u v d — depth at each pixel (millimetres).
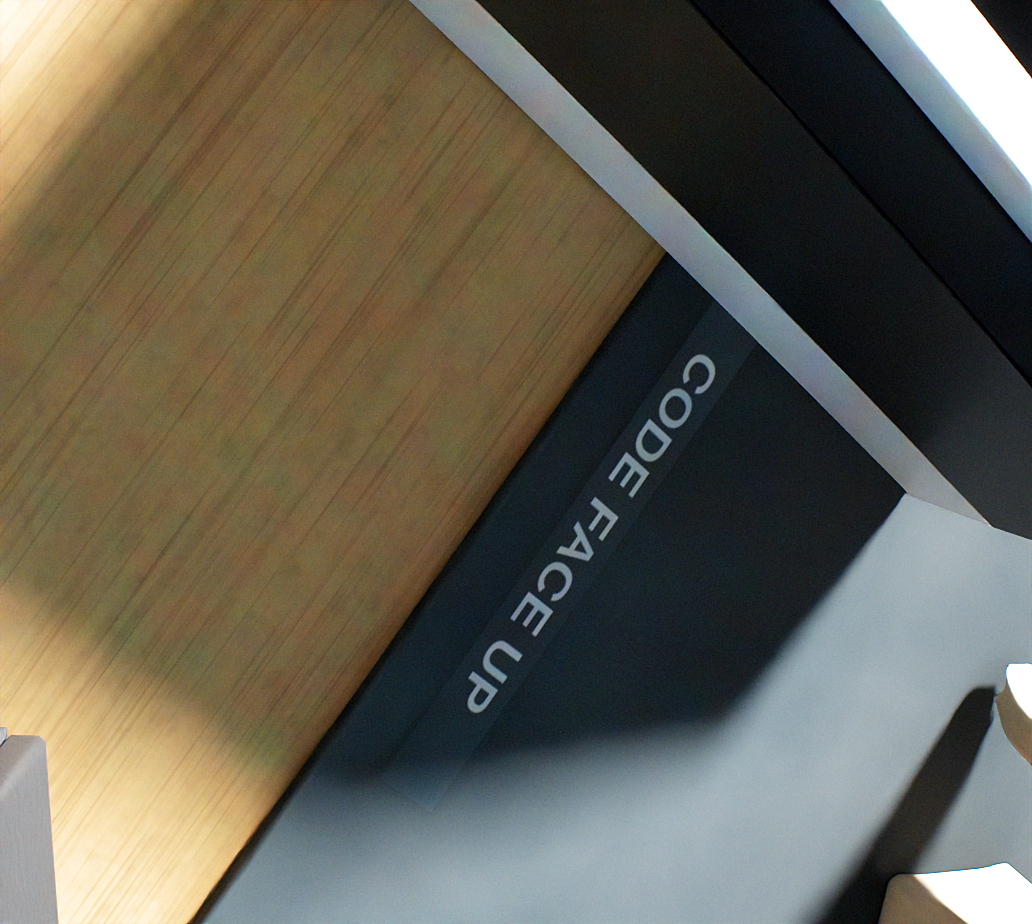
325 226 299
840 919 389
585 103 289
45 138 274
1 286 276
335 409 308
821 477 358
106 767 302
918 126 259
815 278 296
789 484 354
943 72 246
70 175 277
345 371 307
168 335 291
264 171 292
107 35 275
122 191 282
